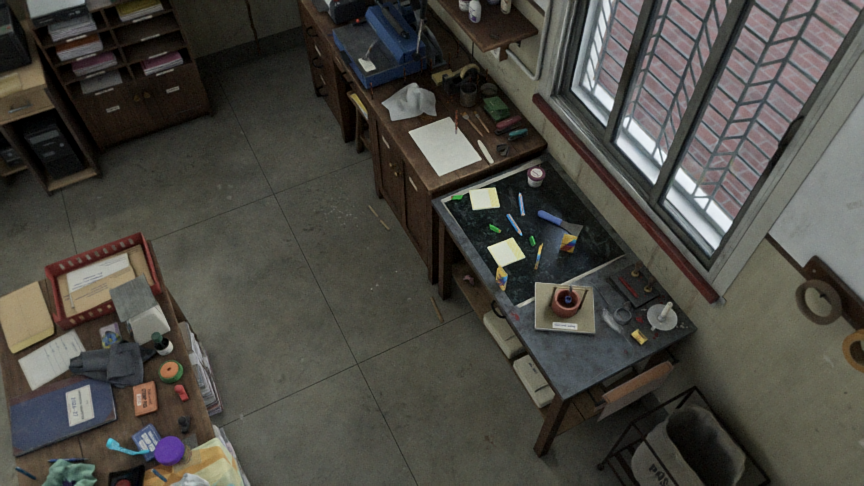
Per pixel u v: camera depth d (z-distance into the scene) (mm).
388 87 3103
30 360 2333
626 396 2393
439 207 2736
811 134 1639
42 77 3229
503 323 2956
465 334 3245
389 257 3510
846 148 1567
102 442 2163
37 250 3538
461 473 2854
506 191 2784
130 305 2248
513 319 2431
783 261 1896
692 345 2486
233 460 2318
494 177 2831
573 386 2278
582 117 2679
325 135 4033
